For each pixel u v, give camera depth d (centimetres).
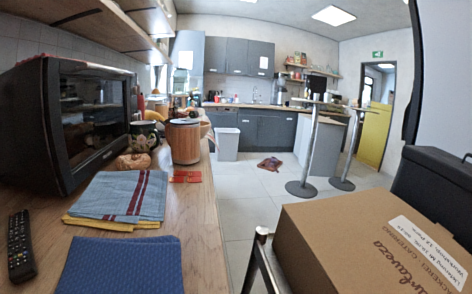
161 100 120.5
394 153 213.1
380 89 553.4
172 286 13.0
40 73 15.4
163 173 36.3
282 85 317.9
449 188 13.0
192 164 45.0
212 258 18.3
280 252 24.2
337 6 181.6
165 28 133.9
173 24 264.2
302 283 16.7
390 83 496.2
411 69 158.2
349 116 325.2
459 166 12.5
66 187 22.0
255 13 274.2
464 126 20.4
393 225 17.2
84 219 20.1
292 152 343.7
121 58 98.9
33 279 8.0
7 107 15.0
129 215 22.9
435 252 9.0
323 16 225.6
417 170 21.6
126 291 11.6
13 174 18.7
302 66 322.8
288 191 198.4
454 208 11.0
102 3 33.1
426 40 30.1
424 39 31.0
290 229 22.1
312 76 171.9
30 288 6.7
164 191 31.1
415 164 22.2
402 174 25.6
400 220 17.7
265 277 22.1
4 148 16.8
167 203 28.3
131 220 22.0
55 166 20.4
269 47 291.9
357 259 13.7
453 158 17.3
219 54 287.3
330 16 217.6
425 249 10.5
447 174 13.9
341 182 211.3
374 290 9.2
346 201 25.3
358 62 281.9
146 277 13.5
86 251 14.3
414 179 22.2
